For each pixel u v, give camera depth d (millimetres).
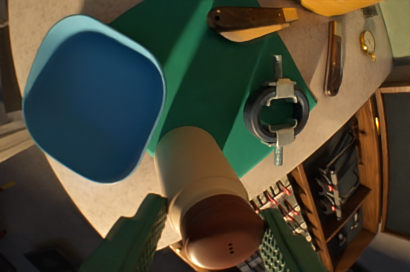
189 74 162
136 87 133
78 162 88
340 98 254
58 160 75
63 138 94
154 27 150
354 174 420
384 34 344
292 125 187
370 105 348
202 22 170
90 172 88
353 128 410
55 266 362
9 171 439
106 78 124
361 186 429
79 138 106
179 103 157
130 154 118
